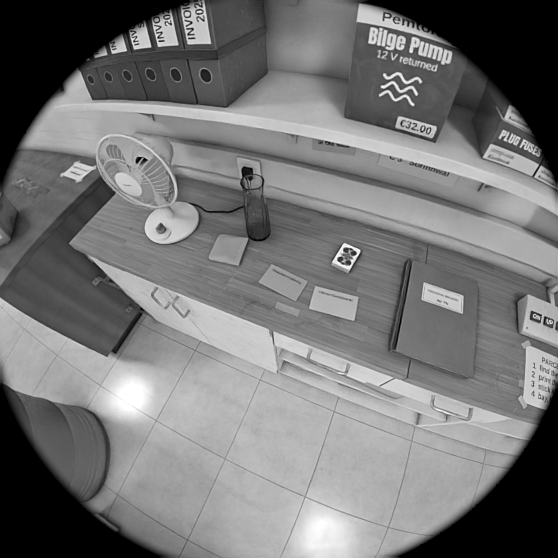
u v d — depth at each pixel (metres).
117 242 0.863
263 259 0.804
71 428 1.086
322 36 0.482
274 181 0.847
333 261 0.772
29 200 1.033
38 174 1.141
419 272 0.738
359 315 0.698
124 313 1.523
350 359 0.658
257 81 0.538
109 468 1.239
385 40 0.312
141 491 1.187
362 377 0.810
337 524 1.103
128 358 1.560
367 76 0.367
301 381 1.467
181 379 1.491
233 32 0.400
